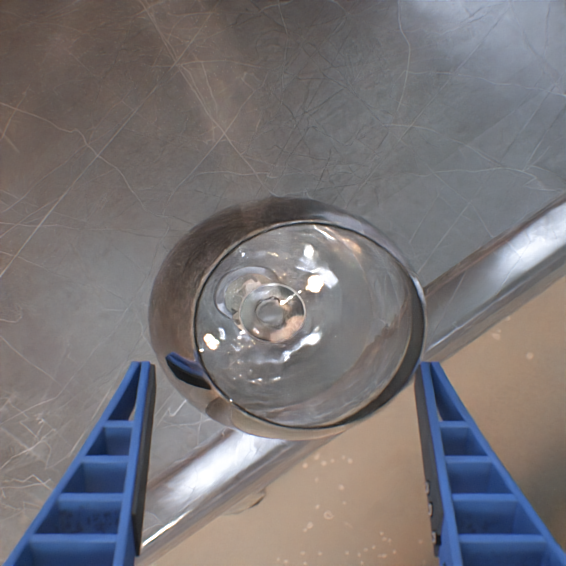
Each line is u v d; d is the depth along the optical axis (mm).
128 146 720
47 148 724
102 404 696
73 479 275
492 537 259
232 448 669
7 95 731
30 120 728
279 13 726
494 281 671
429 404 294
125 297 705
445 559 264
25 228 717
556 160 698
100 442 287
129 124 722
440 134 706
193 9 731
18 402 700
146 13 733
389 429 1523
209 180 713
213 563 1515
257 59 722
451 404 296
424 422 290
